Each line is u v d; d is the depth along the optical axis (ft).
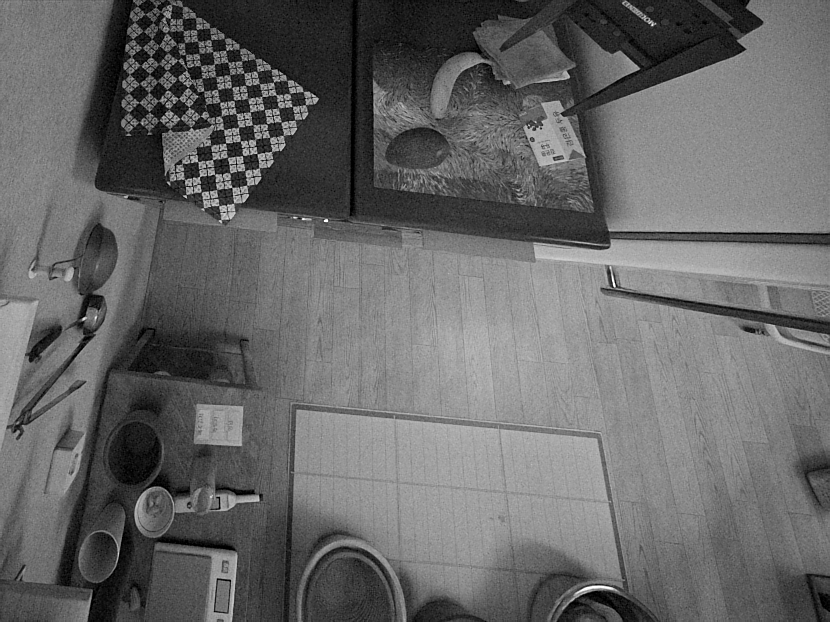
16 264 1.544
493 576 3.912
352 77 2.222
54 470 2.145
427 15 2.280
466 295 4.780
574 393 4.482
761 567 4.034
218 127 1.989
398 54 2.180
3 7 1.273
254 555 3.894
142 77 2.063
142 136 1.966
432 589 3.860
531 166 1.997
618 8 0.997
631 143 2.118
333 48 2.180
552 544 4.016
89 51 2.021
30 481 1.917
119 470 2.699
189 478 2.876
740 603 3.933
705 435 4.401
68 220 2.006
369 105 2.075
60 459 2.163
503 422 4.352
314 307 4.663
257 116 2.018
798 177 1.481
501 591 3.877
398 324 4.641
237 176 1.909
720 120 1.740
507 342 4.627
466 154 2.003
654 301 2.010
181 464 2.901
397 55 2.178
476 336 4.634
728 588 3.968
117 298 3.197
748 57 1.669
